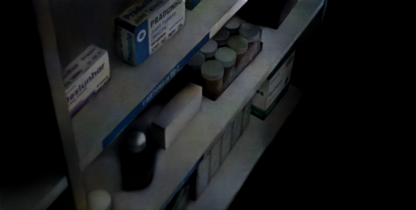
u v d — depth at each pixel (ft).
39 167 2.101
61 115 1.892
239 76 3.887
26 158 2.127
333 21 5.278
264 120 5.033
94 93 2.378
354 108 5.754
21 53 1.748
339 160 6.626
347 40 5.316
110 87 2.427
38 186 2.041
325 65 5.635
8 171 2.079
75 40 2.632
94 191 2.905
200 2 2.913
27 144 2.124
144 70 2.518
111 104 2.356
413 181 5.892
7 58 1.817
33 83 1.818
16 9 1.617
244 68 3.930
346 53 5.409
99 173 3.224
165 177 3.236
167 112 3.341
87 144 2.196
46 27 1.651
